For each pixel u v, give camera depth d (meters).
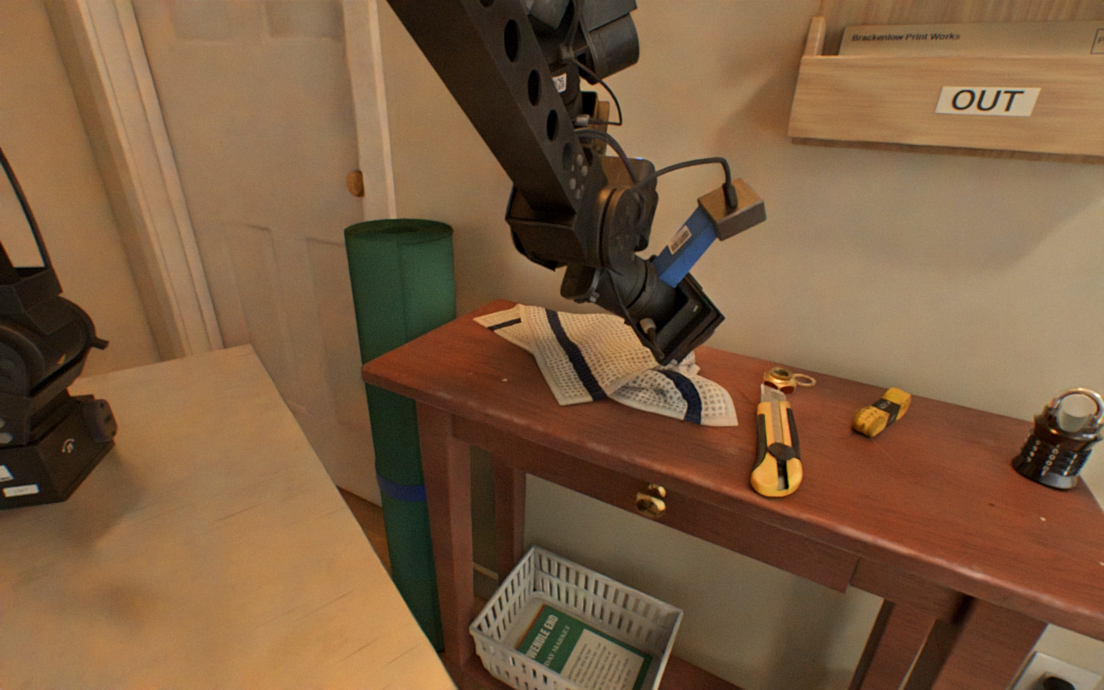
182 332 1.466
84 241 1.379
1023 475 0.493
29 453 0.464
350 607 0.403
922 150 0.550
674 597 0.966
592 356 0.639
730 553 0.871
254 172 1.215
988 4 0.489
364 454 1.428
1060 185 0.519
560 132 0.269
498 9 0.195
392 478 0.909
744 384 0.636
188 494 0.507
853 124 0.500
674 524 0.563
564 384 0.609
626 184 0.419
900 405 0.564
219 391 0.683
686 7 0.613
